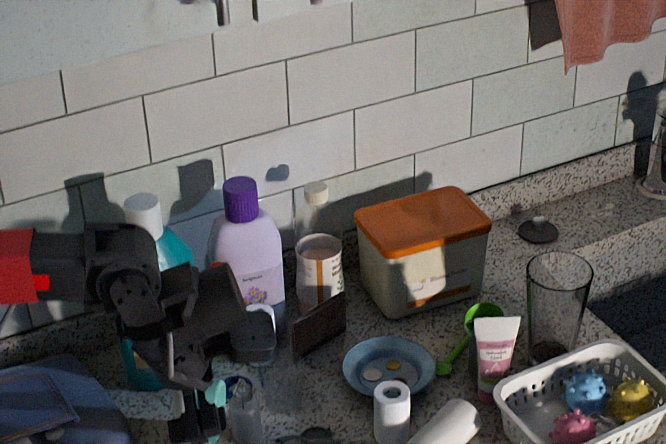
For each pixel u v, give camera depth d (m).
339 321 1.487
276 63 1.411
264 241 1.405
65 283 0.951
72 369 1.417
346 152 1.537
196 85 1.371
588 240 1.676
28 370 1.405
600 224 1.712
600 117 1.748
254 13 1.035
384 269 1.479
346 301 1.566
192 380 1.061
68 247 0.957
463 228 1.494
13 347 1.417
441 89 1.562
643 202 1.763
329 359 1.460
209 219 1.482
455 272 1.520
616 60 1.702
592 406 1.311
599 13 1.505
